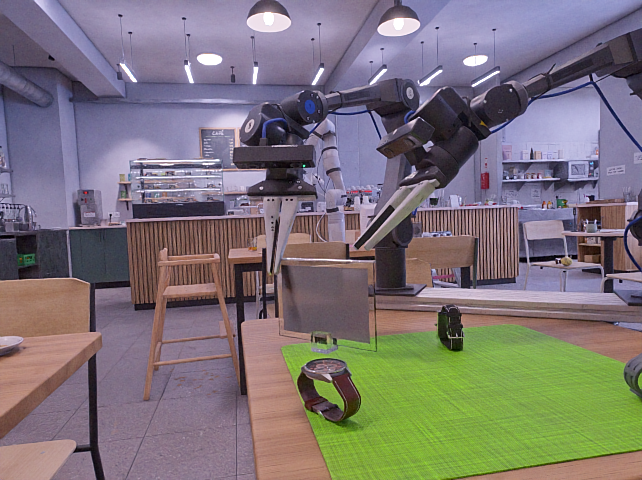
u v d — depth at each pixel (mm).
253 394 494
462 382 502
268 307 2402
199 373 2720
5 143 6099
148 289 4759
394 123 952
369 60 5624
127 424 2075
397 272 917
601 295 814
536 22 5340
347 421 418
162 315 2760
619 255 5623
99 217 6701
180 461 1736
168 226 4742
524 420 408
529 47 6153
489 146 7558
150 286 4740
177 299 4796
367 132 7659
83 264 6414
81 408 2282
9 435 2026
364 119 7638
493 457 349
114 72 6348
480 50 6175
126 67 4784
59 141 6262
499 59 6582
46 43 4757
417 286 952
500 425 400
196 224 4792
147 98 7001
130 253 4688
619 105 5995
